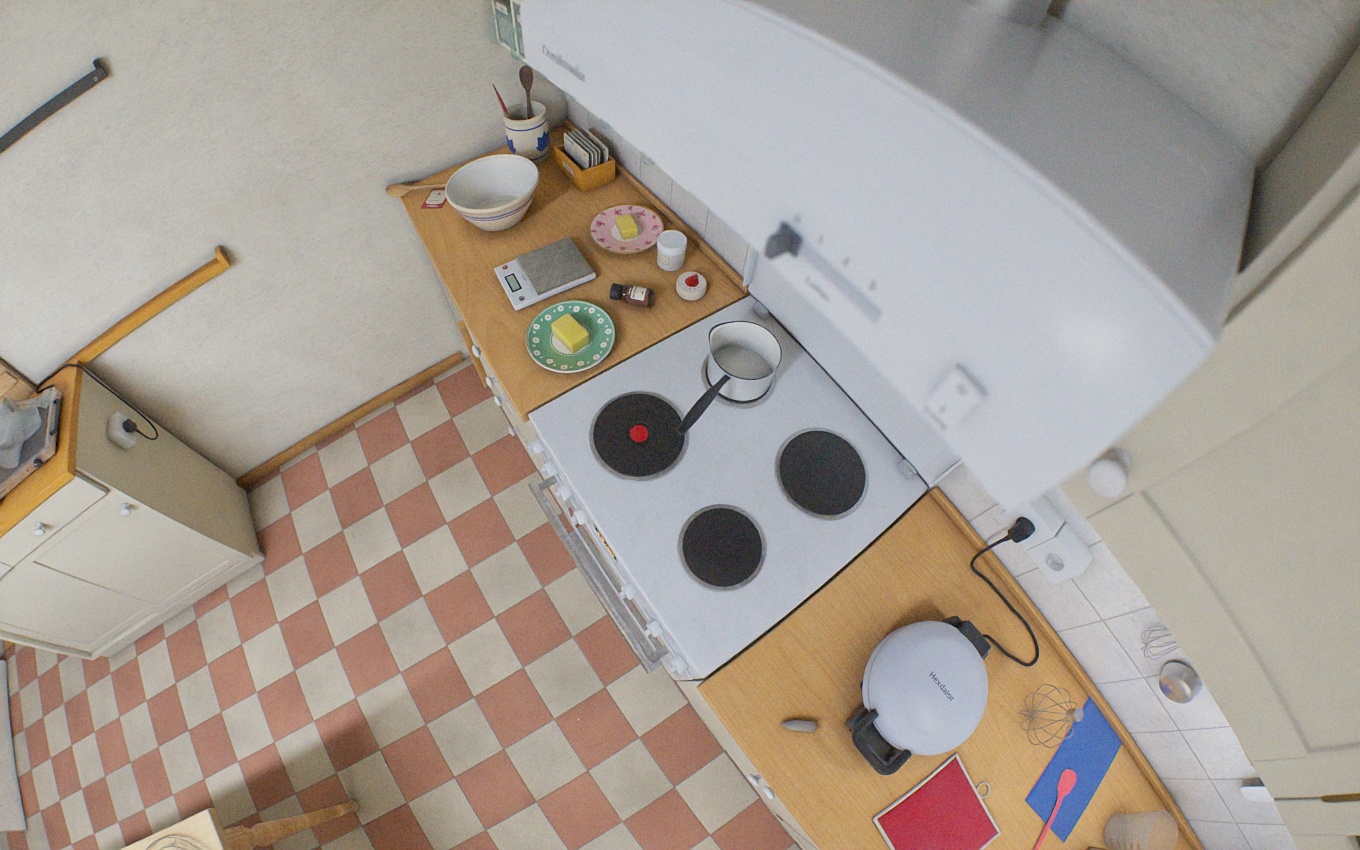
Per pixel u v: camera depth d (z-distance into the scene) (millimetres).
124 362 1088
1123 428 170
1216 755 490
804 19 238
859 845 634
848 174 242
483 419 2006
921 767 698
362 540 1722
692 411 898
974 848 611
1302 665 184
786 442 999
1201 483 246
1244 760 436
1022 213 183
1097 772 657
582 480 946
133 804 1052
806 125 250
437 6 1034
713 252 1234
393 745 1373
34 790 917
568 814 1317
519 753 1406
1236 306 196
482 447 1944
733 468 972
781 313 1103
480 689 1500
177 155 865
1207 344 136
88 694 1218
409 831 1233
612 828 1302
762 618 832
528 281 1163
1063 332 183
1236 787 450
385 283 1610
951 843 619
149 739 1203
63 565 933
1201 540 256
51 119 572
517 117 1383
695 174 339
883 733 681
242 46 802
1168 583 286
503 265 1188
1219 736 483
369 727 1392
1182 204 186
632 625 1395
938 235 216
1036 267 185
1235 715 239
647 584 855
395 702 1447
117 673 1298
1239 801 442
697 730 1475
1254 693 221
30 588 879
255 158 1021
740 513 918
